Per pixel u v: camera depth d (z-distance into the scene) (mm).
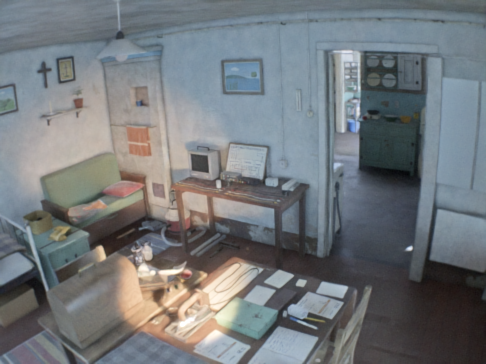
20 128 3655
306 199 3600
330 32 2980
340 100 8506
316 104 3257
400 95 5829
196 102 3979
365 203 4845
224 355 1545
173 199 4591
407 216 4373
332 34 2976
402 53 5589
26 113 3692
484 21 2252
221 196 3375
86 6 1737
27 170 3802
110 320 1691
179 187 3638
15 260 2764
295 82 3302
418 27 2565
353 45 2893
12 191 3660
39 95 3798
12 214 3682
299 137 3446
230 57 3584
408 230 4036
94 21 2446
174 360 1514
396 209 4590
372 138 5891
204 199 4332
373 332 2576
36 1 1322
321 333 1639
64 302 1483
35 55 3654
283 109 3450
